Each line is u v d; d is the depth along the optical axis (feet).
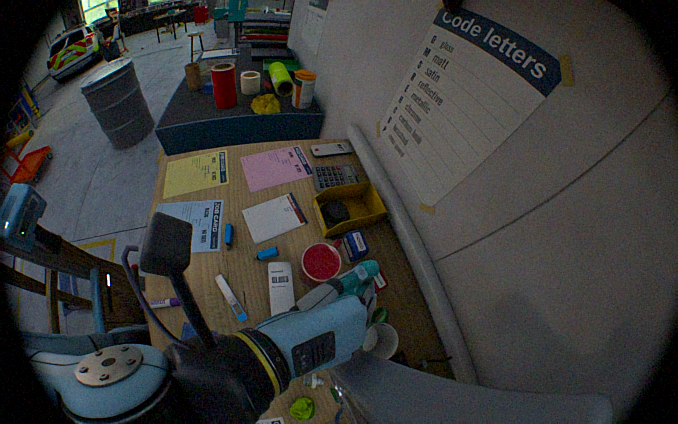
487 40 0.660
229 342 0.297
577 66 0.321
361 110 2.018
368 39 1.585
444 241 1.314
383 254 1.684
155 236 0.194
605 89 0.246
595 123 0.343
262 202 1.593
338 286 0.574
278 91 2.825
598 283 0.378
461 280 1.194
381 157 1.861
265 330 0.383
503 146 0.807
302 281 1.346
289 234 1.524
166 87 6.113
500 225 0.900
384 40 1.393
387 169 1.810
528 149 0.682
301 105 2.820
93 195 2.884
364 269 0.661
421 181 1.435
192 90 2.462
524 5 0.377
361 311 0.521
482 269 1.032
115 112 2.922
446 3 0.682
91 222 2.590
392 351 1.004
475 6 0.606
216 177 1.565
